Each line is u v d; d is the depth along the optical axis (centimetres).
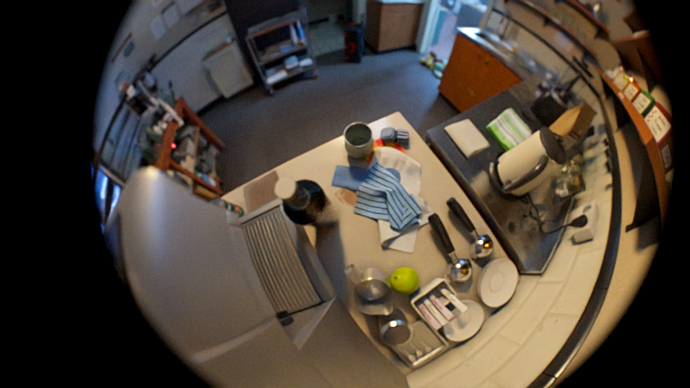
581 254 18.4
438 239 38.0
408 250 38.7
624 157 17.4
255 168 134.8
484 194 45.2
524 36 108.4
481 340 20.4
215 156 134.7
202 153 117.1
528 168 34.9
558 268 22.9
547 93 57.8
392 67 226.9
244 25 125.1
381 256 37.7
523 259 34.2
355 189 45.4
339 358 10.3
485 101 67.2
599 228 17.3
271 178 44.9
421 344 24.5
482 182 47.3
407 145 55.2
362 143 53.2
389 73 218.3
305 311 20.2
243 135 152.2
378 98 190.2
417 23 219.2
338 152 52.0
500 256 37.4
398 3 176.7
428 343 24.5
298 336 10.3
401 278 30.3
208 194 91.3
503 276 32.3
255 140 150.3
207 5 73.3
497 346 15.2
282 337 7.4
